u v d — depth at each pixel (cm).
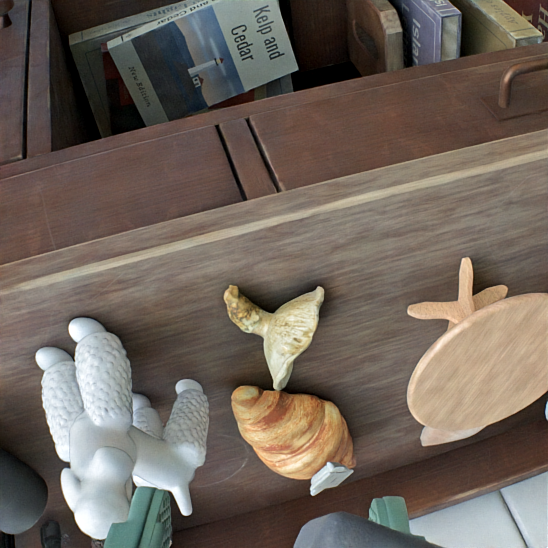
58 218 46.0
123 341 43.3
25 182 49.3
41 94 58.2
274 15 75.4
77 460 35.8
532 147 42.9
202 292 42.4
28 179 49.5
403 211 42.4
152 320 42.8
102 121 82.6
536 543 58.4
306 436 49.3
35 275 39.1
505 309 40.2
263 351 47.2
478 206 43.8
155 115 79.6
